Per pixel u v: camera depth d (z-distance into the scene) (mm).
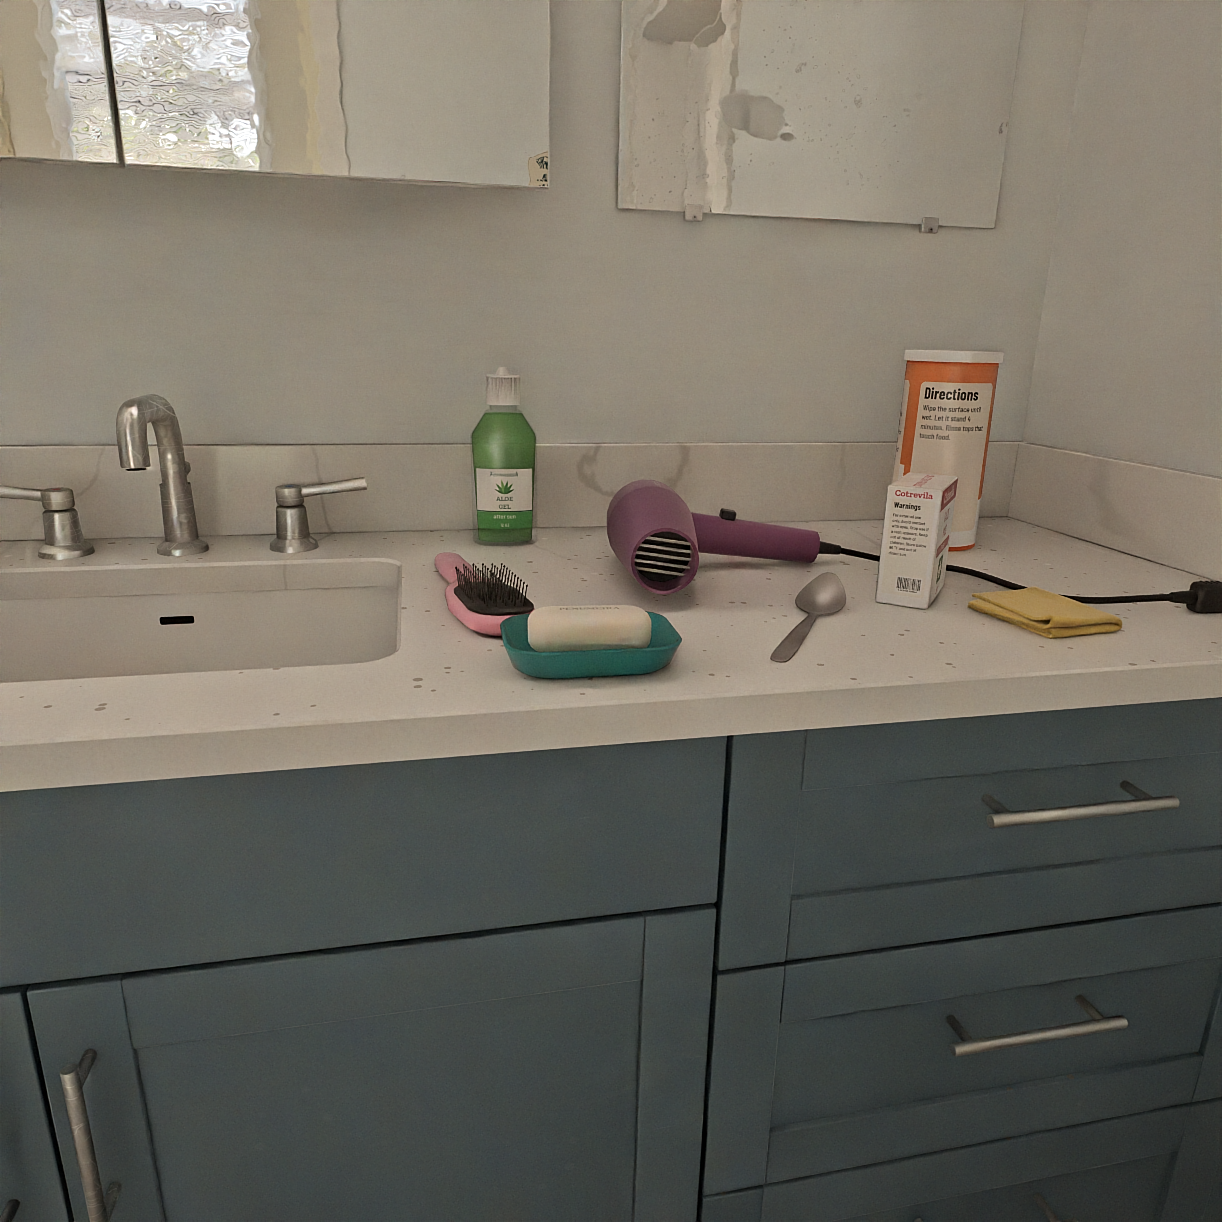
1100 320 1065
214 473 983
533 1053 673
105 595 875
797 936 688
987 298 1141
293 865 579
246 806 561
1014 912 729
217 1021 601
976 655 673
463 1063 662
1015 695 641
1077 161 1090
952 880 707
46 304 921
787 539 906
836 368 1125
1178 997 812
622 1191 734
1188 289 944
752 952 682
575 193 999
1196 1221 909
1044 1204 830
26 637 872
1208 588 782
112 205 908
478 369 1032
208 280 946
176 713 542
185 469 911
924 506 763
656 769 617
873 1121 765
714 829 642
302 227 951
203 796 553
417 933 614
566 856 622
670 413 1096
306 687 585
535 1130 695
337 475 1012
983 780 690
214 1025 601
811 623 734
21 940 555
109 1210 601
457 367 1026
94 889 555
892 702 620
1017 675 638
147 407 792
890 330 1126
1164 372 978
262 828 567
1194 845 760
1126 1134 844
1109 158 1041
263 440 1004
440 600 781
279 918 588
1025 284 1147
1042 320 1162
